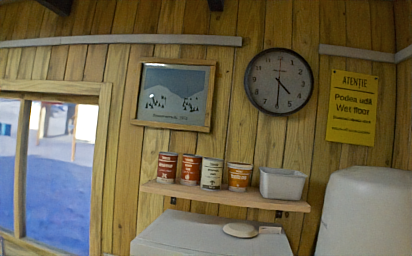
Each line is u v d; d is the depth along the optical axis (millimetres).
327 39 1000
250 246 722
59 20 1224
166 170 925
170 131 1100
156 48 1121
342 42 988
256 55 1006
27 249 1286
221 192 877
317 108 998
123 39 1127
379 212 530
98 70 1164
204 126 1049
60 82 1191
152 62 1099
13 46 1252
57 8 1114
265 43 1042
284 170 958
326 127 987
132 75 1133
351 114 967
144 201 1098
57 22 1230
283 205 771
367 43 969
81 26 1196
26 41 1233
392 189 525
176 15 1113
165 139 1094
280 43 1032
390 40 951
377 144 947
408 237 490
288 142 1010
